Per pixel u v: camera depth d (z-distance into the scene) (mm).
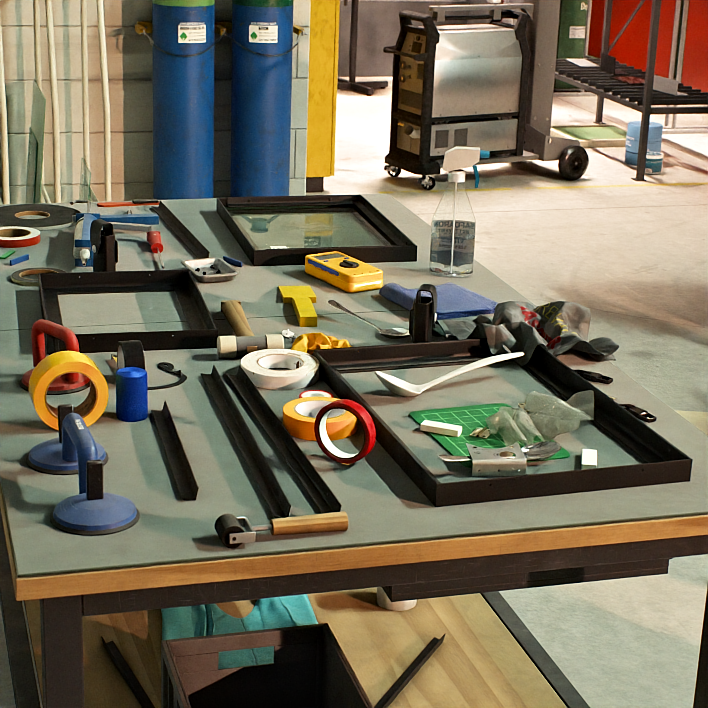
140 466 2283
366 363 2742
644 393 2661
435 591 2431
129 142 6046
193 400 2551
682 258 6885
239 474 2268
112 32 5896
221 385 2585
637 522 2172
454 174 3245
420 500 2203
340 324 2968
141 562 1989
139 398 2442
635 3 10189
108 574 1975
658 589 3843
